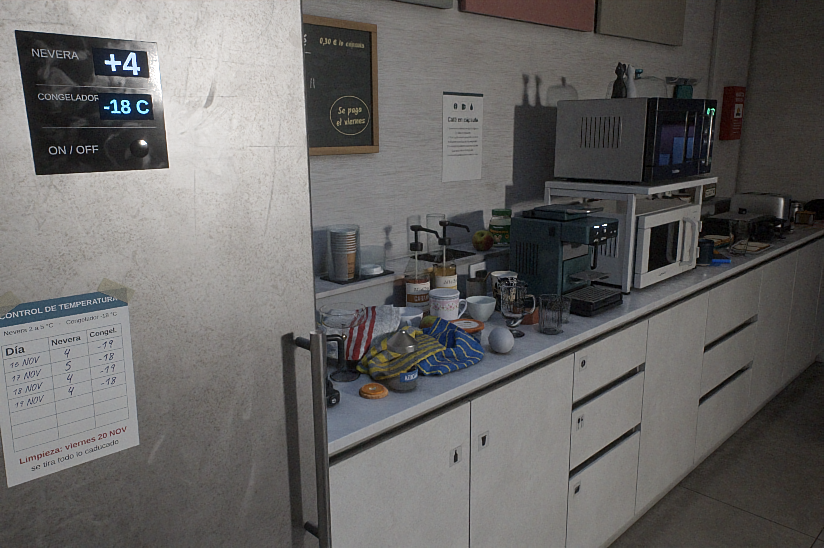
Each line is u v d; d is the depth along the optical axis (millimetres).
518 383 1648
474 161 2326
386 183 2043
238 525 987
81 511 816
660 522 2428
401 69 2015
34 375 753
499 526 1686
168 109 815
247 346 949
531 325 1872
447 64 2155
